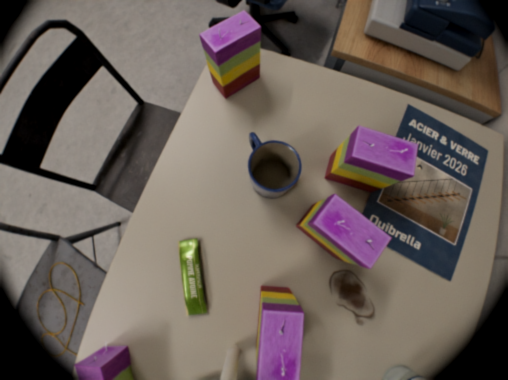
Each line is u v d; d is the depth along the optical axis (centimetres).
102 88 137.3
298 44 144.0
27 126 51.3
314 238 39.5
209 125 49.0
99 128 130.1
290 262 41.8
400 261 41.4
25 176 122.9
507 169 46.5
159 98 134.7
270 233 43.1
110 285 40.7
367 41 57.2
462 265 40.8
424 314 38.7
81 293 66.2
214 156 47.2
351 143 34.3
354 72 61.6
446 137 47.5
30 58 146.3
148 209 44.5
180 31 148.0
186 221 43.8
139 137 79.8
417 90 58.5
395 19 51.8
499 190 44.6
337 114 49.5
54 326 63.1
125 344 38.0
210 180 45.9
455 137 47.5
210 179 46.0
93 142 127.9
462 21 42.5
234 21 38.9
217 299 40.2
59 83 56.2
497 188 44.7
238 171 46.3
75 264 68.6
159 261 41.9
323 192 45.1
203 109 50.0
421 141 47.3
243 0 154.9
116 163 77.3
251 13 129.4
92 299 65.8
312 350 37.7
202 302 38.6
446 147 46.9
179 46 144.6
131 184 75.4
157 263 41.9
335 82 51.6
